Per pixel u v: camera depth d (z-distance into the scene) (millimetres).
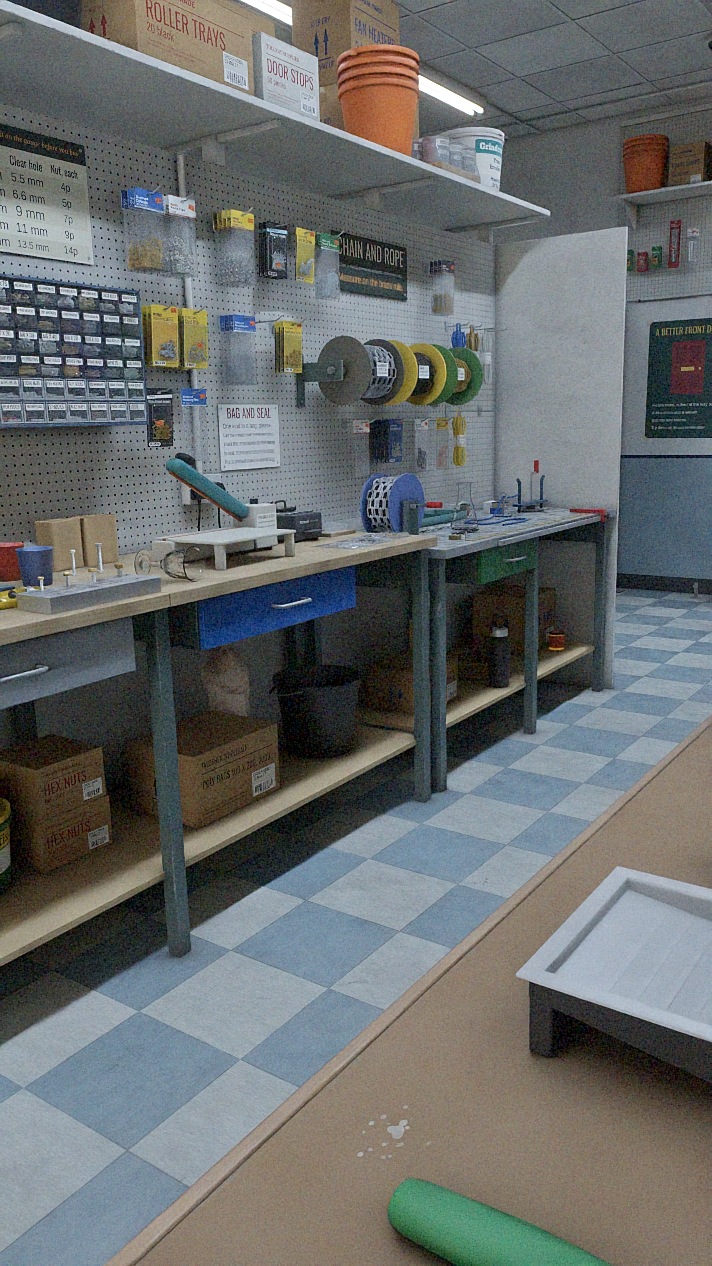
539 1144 482
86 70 2399
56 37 2194
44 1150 1719
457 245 4169
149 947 2384
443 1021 583
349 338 3305
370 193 3682
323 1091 525
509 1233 401
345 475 3673
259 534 2571
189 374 2958
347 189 3685
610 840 826
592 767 3529
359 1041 566
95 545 2443
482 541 3322
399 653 3736
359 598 3836
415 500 3396
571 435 4409
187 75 2478
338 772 2927
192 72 2502
